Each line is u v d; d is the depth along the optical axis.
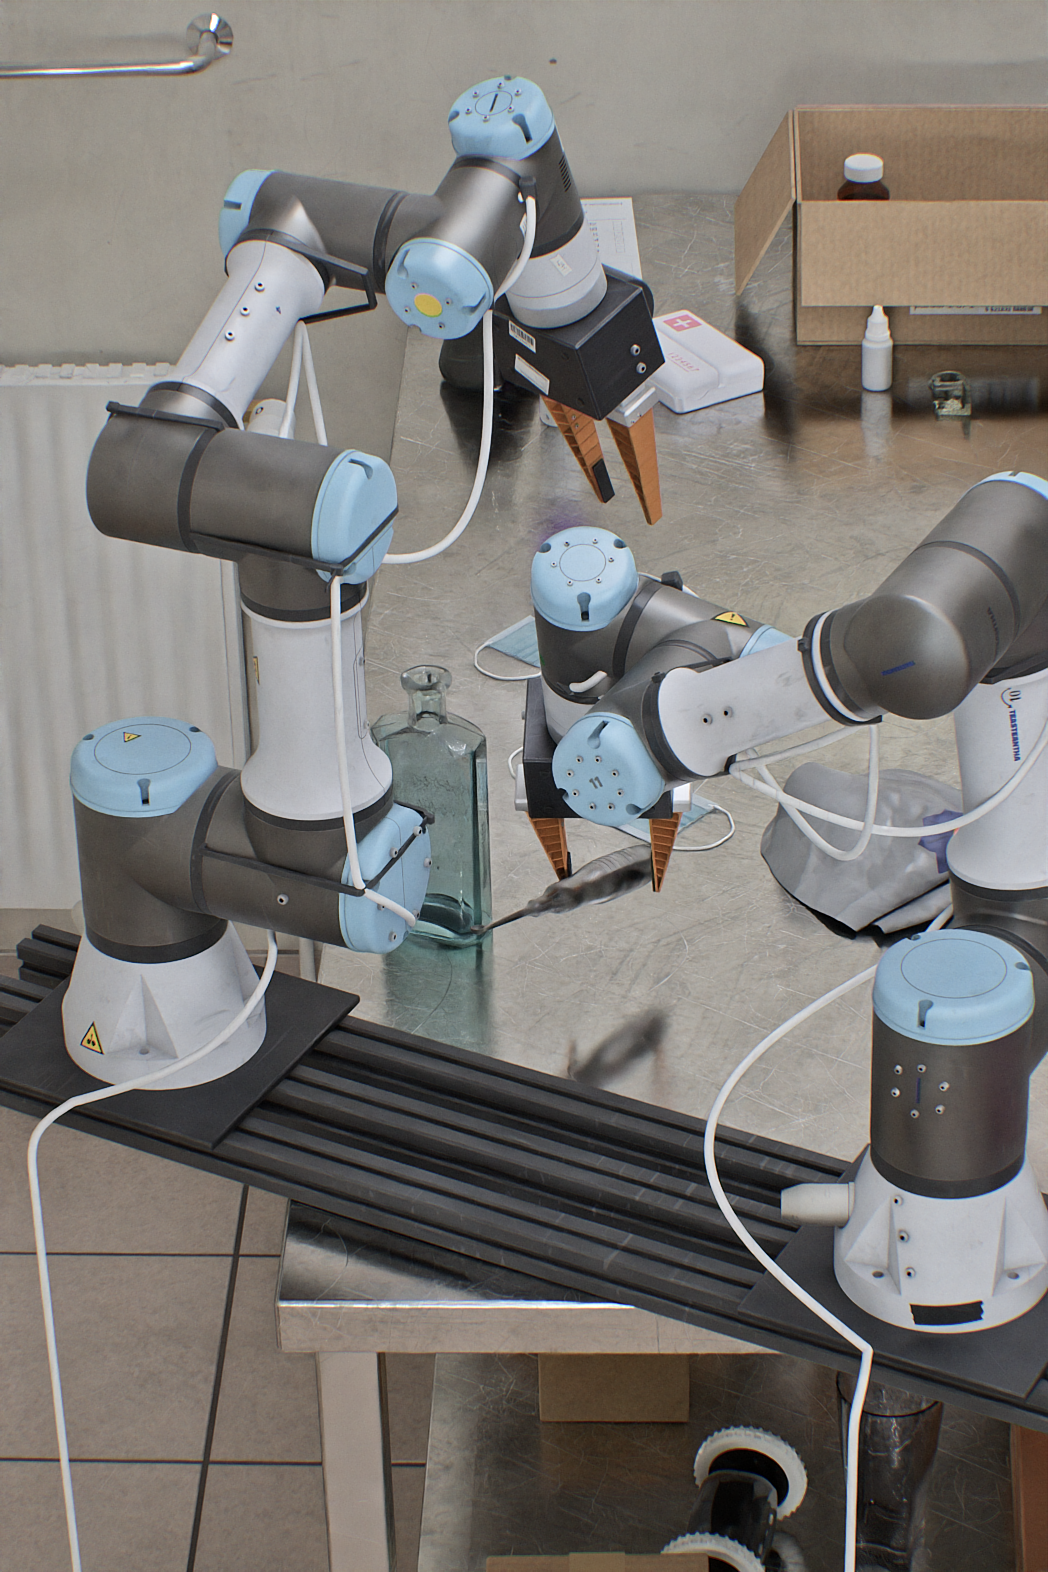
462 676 3.217
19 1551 3.762
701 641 2.548
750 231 3.704
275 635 2.533
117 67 3.837
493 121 2.633
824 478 3.466
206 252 4.016
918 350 3.658
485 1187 2.680
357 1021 2.789
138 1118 2.695
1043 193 3.799
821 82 3.902
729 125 3.928
